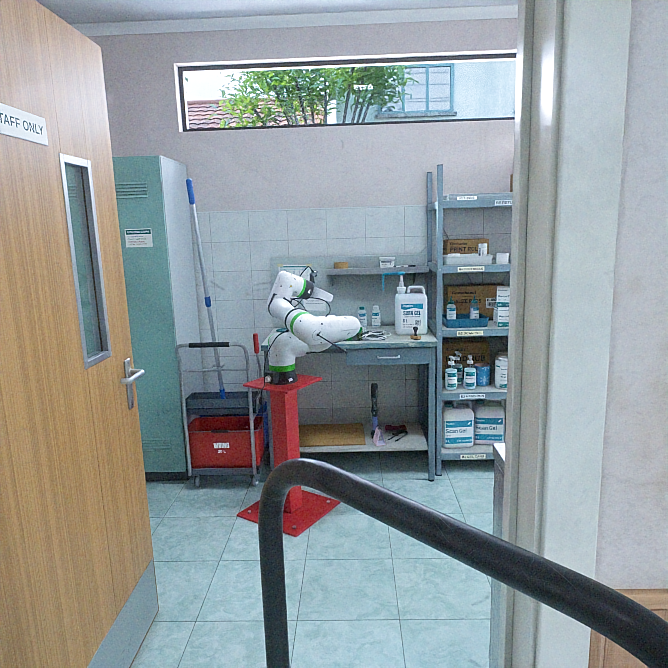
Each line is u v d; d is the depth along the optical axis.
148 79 3.387
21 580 1.322
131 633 1.944
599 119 0.634
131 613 1.949
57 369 1.507
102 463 1.760
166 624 2.151
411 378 3.705
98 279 1.773
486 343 3.484
